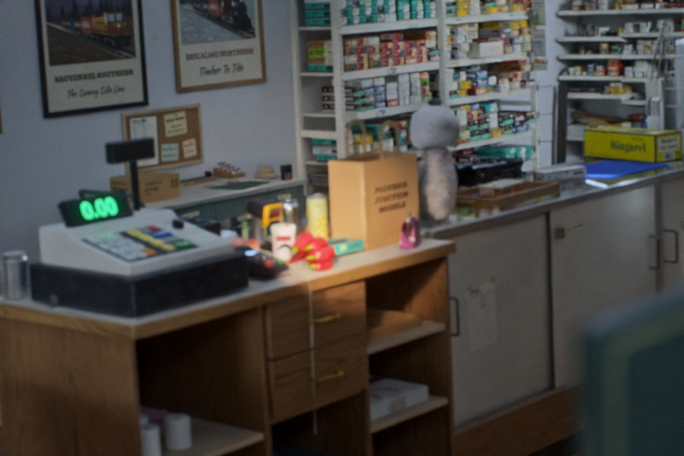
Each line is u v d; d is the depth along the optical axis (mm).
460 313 4999
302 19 7480
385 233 4733
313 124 7592
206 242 4130
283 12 7378
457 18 7946
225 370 4308
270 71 7341
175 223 4215
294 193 6812
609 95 8898
